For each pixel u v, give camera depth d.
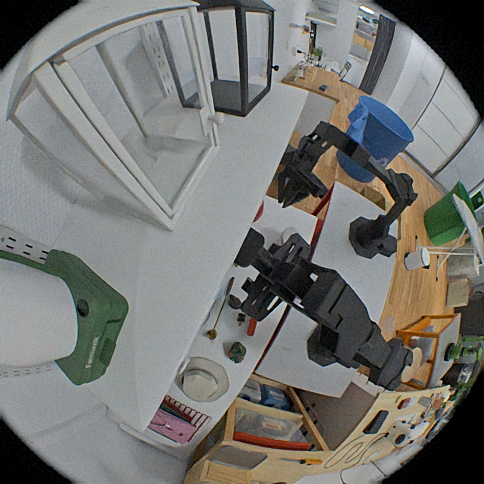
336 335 0.168
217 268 0.152
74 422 0.203
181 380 0.458
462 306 0.647
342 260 0.676
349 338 0.151
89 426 0.285
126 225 0.173
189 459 0.361
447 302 0.889
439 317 0.707
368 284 0.631
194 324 0.140
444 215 0.870
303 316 0.630
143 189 0.103
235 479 0.193
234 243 0.157
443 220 0.903
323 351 0.523
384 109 0.896
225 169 0.181
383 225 0.522
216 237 0.160
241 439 0.390
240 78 0.146
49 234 0.175
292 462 0.247
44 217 0.158
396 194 0.310
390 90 1.107
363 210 0.731
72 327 0.096
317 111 0.909
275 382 0.996
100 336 0.111
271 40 0.126
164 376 0.127
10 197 0.092
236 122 0.204
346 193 0.763
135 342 0.138
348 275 0.655
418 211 1.319
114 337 0.135
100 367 0.118
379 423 0.274
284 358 0.588
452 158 0.720
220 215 0.166
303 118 1.029
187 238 0.162
